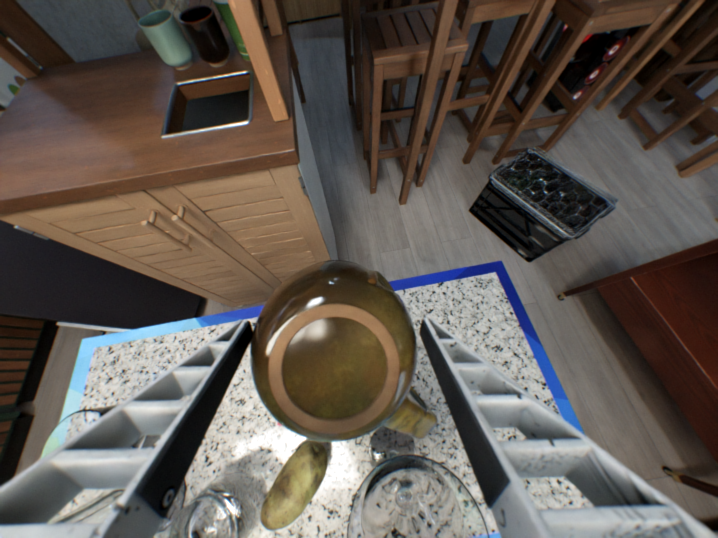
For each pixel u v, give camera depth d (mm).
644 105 1651
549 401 350
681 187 1374
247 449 352
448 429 345
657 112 1617
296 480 292
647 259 1222
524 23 1045
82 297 709
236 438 358
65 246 662
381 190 1515
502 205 1199
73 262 682
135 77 489
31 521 53
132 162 387
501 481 53
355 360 89
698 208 1315
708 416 732
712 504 853
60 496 57
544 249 1143
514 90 1705
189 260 688
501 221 1264
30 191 377
